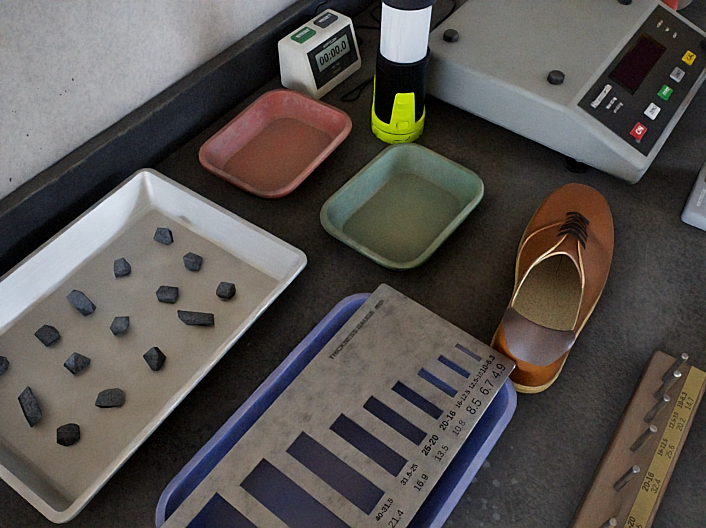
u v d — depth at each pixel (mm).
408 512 458
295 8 835
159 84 720
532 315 611
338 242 681
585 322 607
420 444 489
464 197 715
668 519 507
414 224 695
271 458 481
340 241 682
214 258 664
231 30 775
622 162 686
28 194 623
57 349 595
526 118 725
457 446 489
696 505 514
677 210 715
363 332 551
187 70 746
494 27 780
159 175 684
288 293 639
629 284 650
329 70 820
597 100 704
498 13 800
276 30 811
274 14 827
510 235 689
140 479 523
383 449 539
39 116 613
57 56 598
